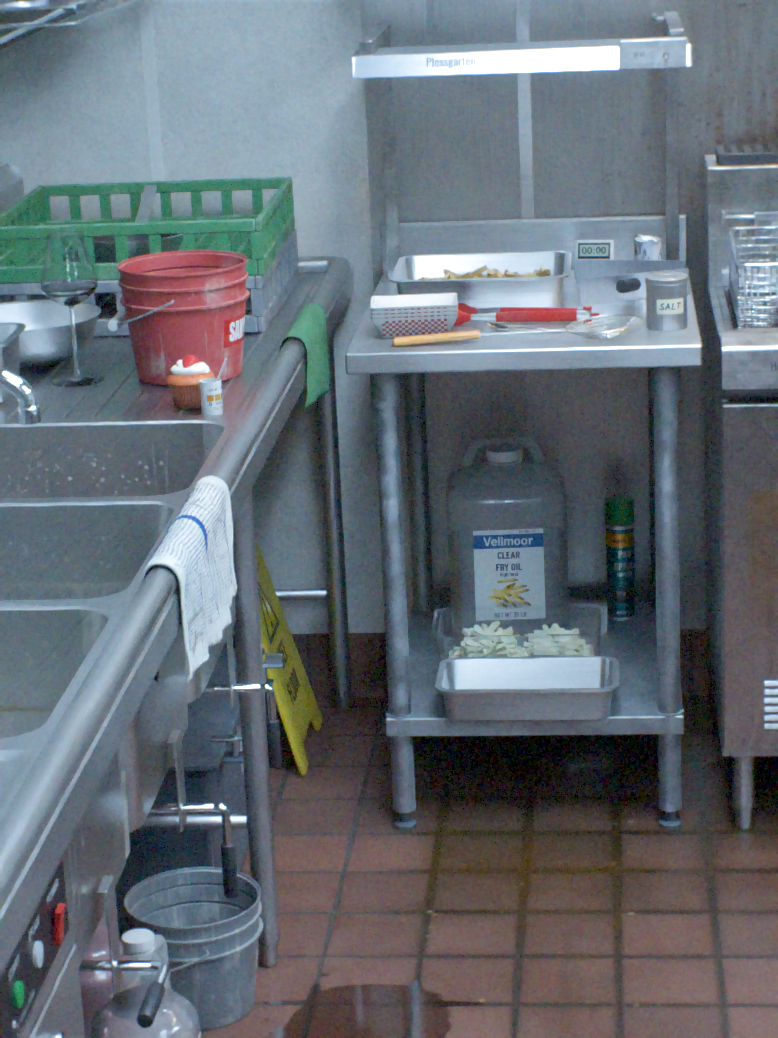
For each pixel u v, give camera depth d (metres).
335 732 4.724
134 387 3.764
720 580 4.051
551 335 4.013
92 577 3.132
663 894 3.954
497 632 4.359
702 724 4.677
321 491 4.715
